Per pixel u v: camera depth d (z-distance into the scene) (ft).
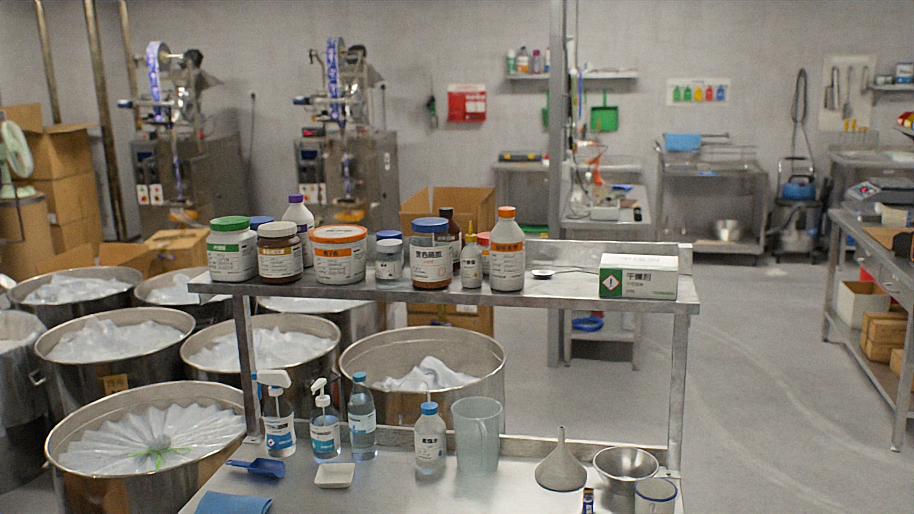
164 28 23.629
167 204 21.057
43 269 16.241
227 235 5.469
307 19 22.686
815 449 11.333
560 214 13.854
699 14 20.574
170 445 8.426
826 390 13.184
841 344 15.099
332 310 11.737
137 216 24.826
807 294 18.020
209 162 21.296
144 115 24.539
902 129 15.066
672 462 5.877
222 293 5.537
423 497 5.654
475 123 22.534
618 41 21.158
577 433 11.979
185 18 23.412
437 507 5.529
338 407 10.684
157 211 21.982
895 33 19.779
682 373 5.673
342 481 5.881
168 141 21.324
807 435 11.732
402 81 22.625
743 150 21.275
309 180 21.248
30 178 20.995
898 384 11.848
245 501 5.522
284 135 23.792
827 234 20.793
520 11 21.452
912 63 19.473
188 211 21.609
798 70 20.463
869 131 20.083
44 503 10.464
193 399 9.422
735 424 12.123
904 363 10.854
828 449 11.322
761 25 20.349
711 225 21.353
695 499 10.195
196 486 7.681
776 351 14.852
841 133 20.170
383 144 21.212
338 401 10.677
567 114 14.071
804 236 19.998
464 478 5.886
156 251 18.408
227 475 6.007
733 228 21.419
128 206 24.350
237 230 5.489
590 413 12.604
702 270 20.054
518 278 5.174
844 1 19.815
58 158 21.027
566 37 13.999
